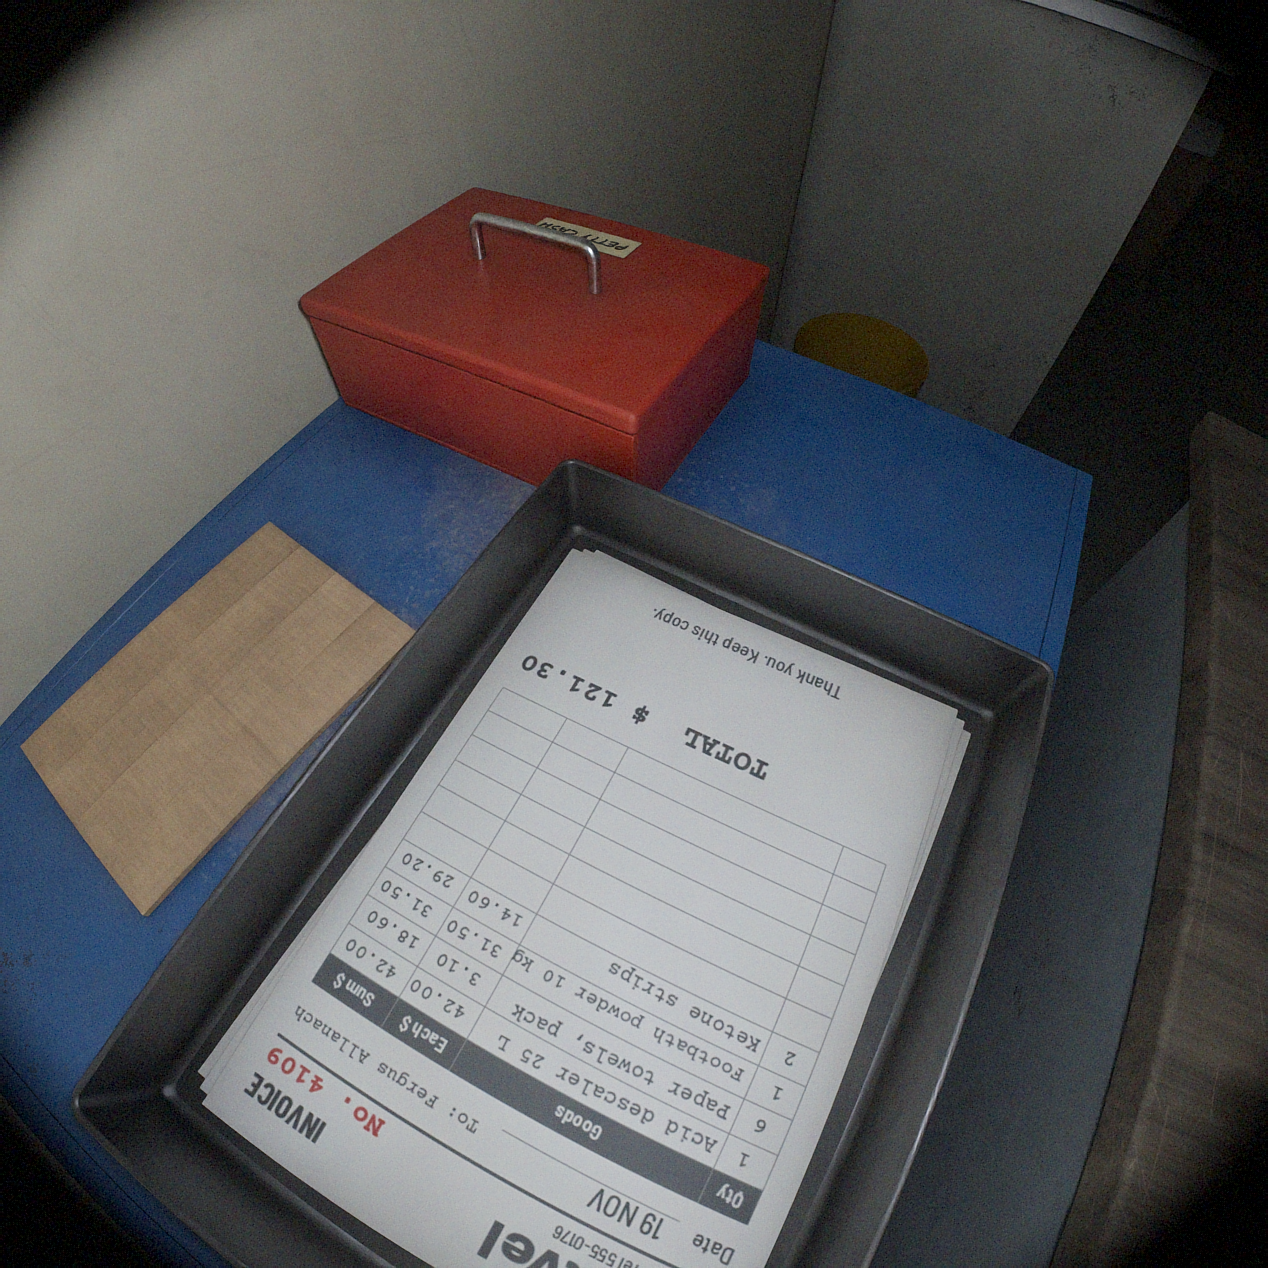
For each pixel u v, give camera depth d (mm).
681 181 745
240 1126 200
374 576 340
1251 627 305
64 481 296
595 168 584
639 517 323
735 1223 193
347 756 247
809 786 279
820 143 1062
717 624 321
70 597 326
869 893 256
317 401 435
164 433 340
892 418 418
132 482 334
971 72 852
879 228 1136
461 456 387
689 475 384
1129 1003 257
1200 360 1728
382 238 414
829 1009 232
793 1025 229
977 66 841
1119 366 1664
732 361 385
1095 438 1488
